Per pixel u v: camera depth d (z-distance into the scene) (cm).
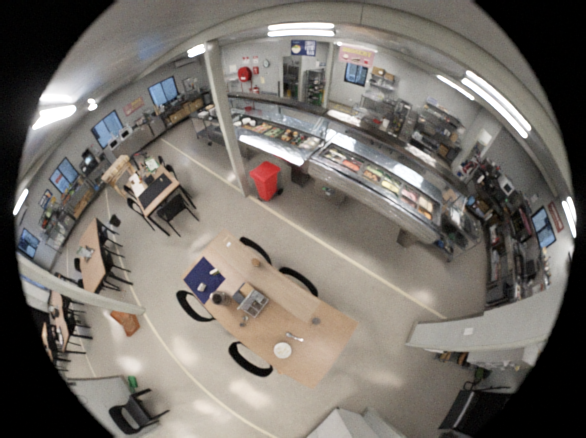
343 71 462.8
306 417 114.1
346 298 211.2
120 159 259.7
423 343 132.2
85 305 135.6
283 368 109.4
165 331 165.8
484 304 169.0
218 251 168.5
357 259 242.6
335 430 77.1
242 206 291.0
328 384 144.3
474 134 267.4
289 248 251.3
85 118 164.2
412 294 207.5
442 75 141.2
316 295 149.5
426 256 241.7
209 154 379.2
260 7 44.7
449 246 229.4
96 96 80.6
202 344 166.2
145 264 219.5
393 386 129.8
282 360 113.7
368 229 271.1
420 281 217.9
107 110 231.2
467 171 291.6
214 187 315.9
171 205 204.9
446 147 391.7
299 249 250.7
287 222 275.3
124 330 139.1
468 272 215.4
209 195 304.5
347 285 221.3
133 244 237.4
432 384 113.5
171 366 136.2
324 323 133.3
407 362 148.5
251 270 159.4
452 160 392.2
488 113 181.6
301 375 105.7
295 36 234.0
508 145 138.9
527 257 103.6
